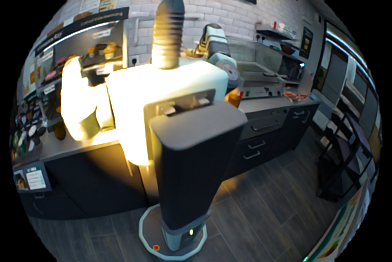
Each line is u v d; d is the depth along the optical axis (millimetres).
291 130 1633
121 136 320
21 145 426
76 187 790
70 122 255
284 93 1359
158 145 262
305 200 1572
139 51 1096
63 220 1003
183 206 402
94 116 293
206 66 380
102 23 480
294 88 1627
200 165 307
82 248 868
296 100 1346
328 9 648
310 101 1451
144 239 965
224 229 1324
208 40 549
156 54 310
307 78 1433
